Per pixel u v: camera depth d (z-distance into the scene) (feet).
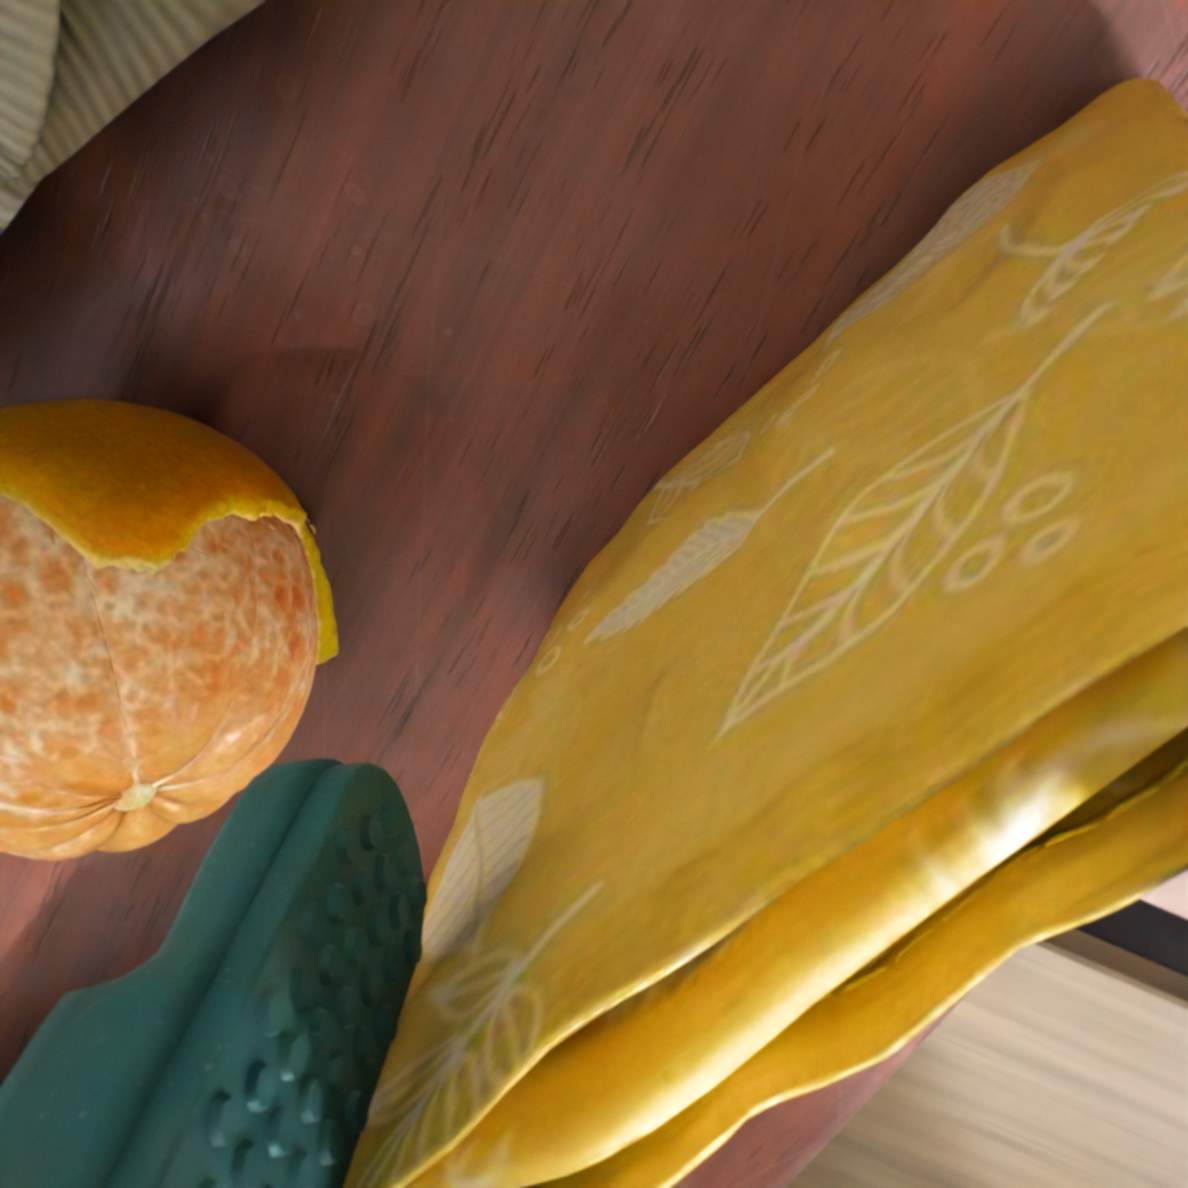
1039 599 0.229
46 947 0.896
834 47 0.580
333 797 0.322
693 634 0.382
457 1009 0.323
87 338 0.698
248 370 0.691
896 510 0.318
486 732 0.764
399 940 0.346
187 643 0.553
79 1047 0.257
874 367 0.421
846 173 0.602
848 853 0.281
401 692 0.761
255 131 0.637
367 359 0.678
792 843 0.234
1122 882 0.261
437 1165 0.340
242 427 0.705
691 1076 0.284
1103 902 0.260
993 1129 1.307
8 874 0.872
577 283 0.643
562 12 0.592
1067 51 0.567
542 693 0.491
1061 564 0.232
